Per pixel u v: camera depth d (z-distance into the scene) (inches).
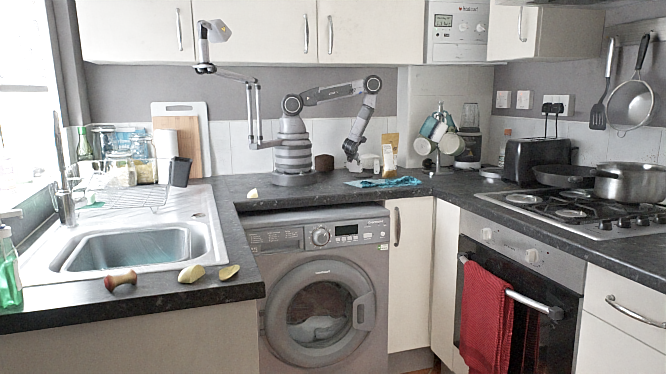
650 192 56.78
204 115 85.13
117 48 68.21
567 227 52.61
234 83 86.11
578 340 50.30
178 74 82.96
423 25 81.55
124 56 68.68
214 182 81.37
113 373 37.04
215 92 85.44
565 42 69.07
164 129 80.70
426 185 77.48
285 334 69.15
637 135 66.14
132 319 36.60
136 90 81.48
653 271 40.50
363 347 75.25
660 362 41.14
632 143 66.96
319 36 76.55
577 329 49.92
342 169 93.95
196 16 70.45
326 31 76.72
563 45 69.08
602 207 61.73
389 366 84.29
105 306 35.44
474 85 95.39
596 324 47.42
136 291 37.06
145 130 82.95
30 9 62.97
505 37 73.73
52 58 67.63
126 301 35.83
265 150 90.10
